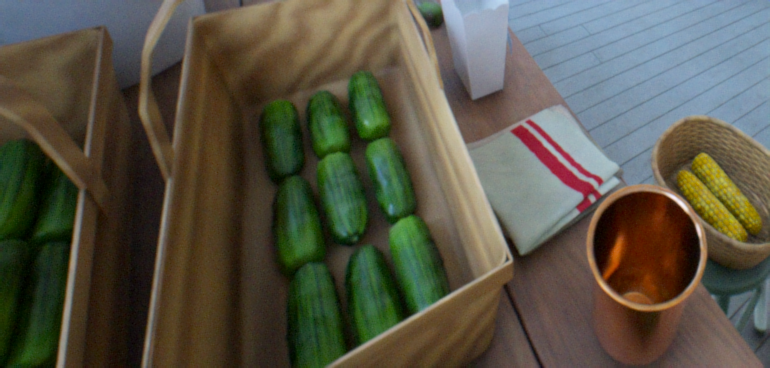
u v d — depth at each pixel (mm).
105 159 379
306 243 399
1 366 306
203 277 336
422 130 541
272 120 490
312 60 556
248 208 443
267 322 375
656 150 916
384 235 444
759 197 976
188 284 315
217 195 399
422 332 303
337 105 529
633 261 438
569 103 1754
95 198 330
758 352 1171
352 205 429
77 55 440
